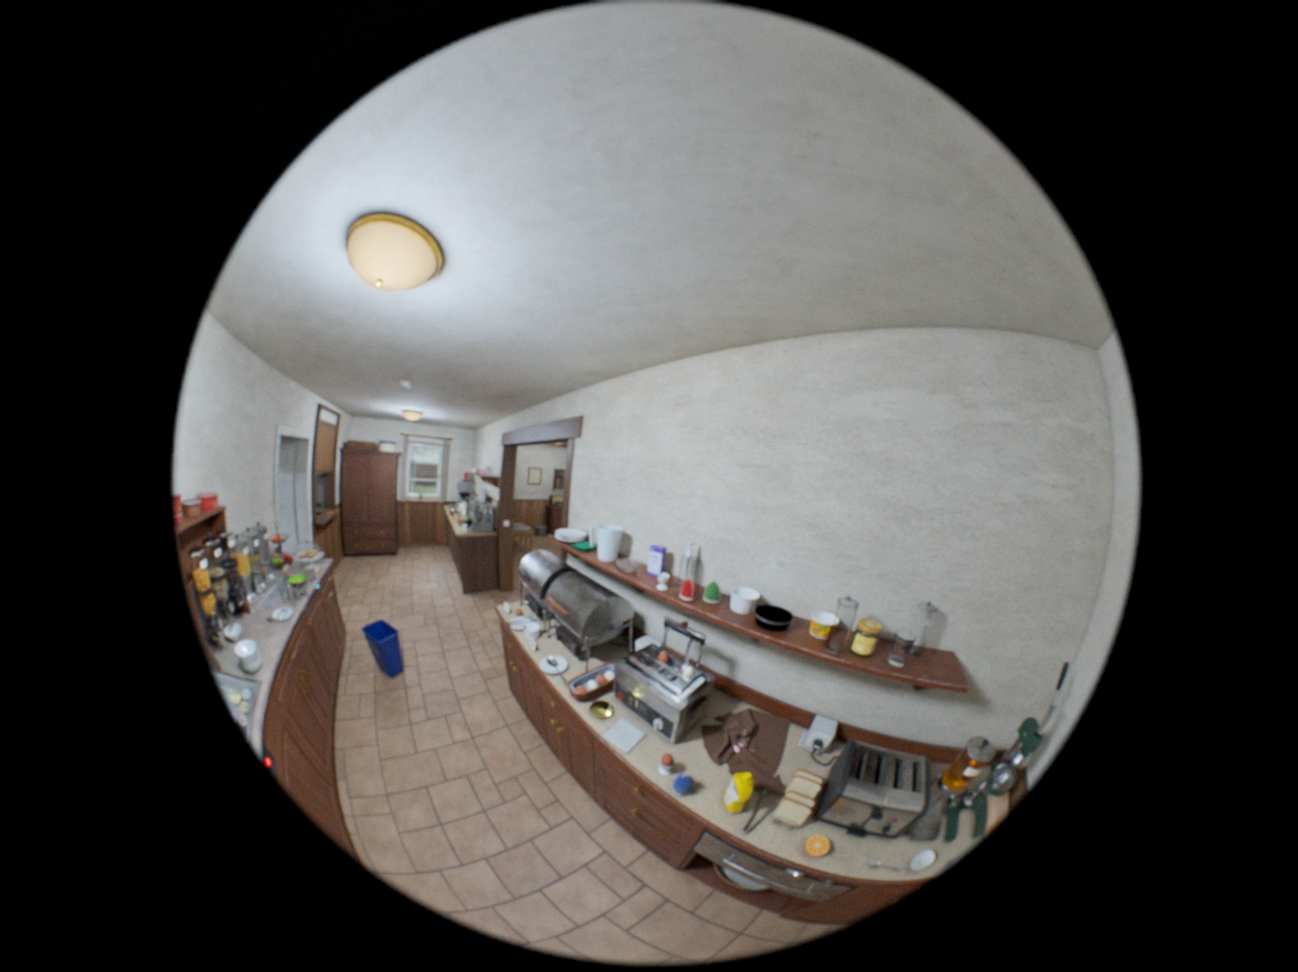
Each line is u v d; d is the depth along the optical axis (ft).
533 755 3.641
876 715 1.955
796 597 2.942
